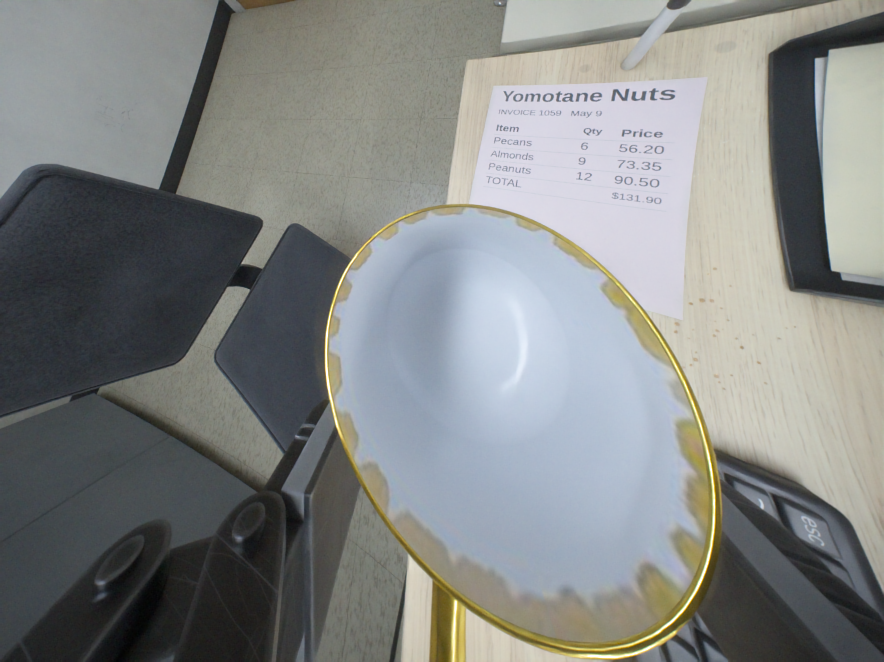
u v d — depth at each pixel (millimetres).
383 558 988
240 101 1805
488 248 119
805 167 327
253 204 1558
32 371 544
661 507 59
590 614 56
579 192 383
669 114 373
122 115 1542
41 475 1100
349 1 1665
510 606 58
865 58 335
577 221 376
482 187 428
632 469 66
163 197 575
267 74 1775
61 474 1103
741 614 55
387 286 124
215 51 1962
